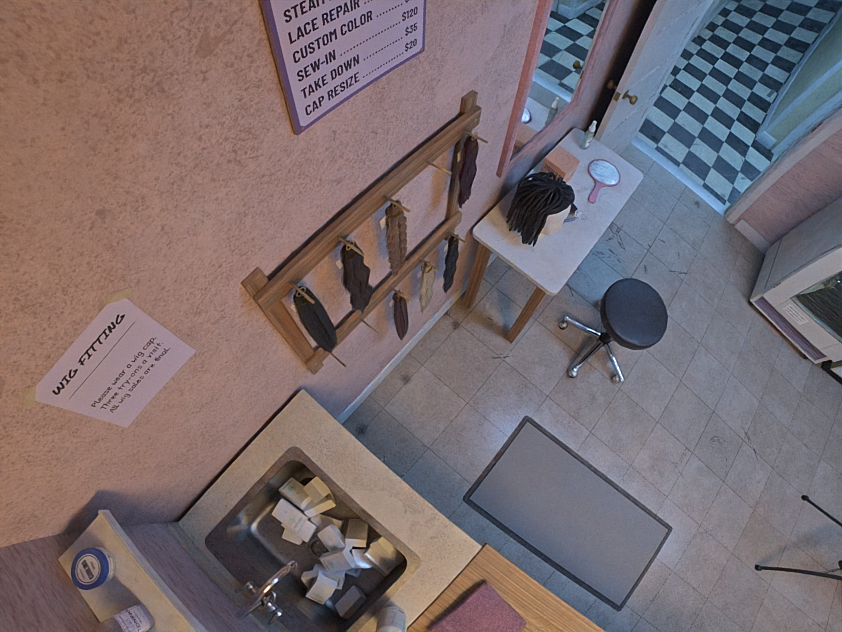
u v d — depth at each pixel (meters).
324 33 0.512
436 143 0.960
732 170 2.946
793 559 1.935
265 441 1.321
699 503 2.065
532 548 2.000
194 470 1.134
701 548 1.972
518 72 1.101
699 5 1.661
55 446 0.583
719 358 2.370
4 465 0.513
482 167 1.409
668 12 1.430
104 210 0.437
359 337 1.575
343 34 0.539
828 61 2.691
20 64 0.281
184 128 0.462
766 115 3.263
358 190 0.910
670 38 1.734
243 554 1.196
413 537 1.233
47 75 0.296
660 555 1.970
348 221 0.891
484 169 1.438
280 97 0.557
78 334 0.511
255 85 0.505
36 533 0.664
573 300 2.477
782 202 2.289
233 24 0.406
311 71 0.550
